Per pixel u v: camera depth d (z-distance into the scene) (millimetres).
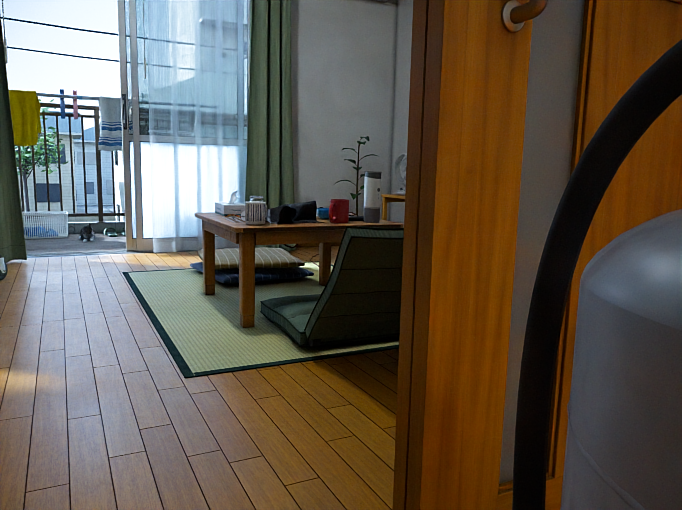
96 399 1504
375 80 4658
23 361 1781
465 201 647
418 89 653
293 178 4226
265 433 1333
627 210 781
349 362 1843
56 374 1677
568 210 236
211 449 1251
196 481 1122
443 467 693
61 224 4778
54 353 1863
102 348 1925
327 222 2389
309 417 1425
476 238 663
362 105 4638
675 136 804
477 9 616
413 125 666
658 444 124
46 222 4963
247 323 2198
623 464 136
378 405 1509
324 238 2281
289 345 1995
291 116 4131
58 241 4580
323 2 4359
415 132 662
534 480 264
